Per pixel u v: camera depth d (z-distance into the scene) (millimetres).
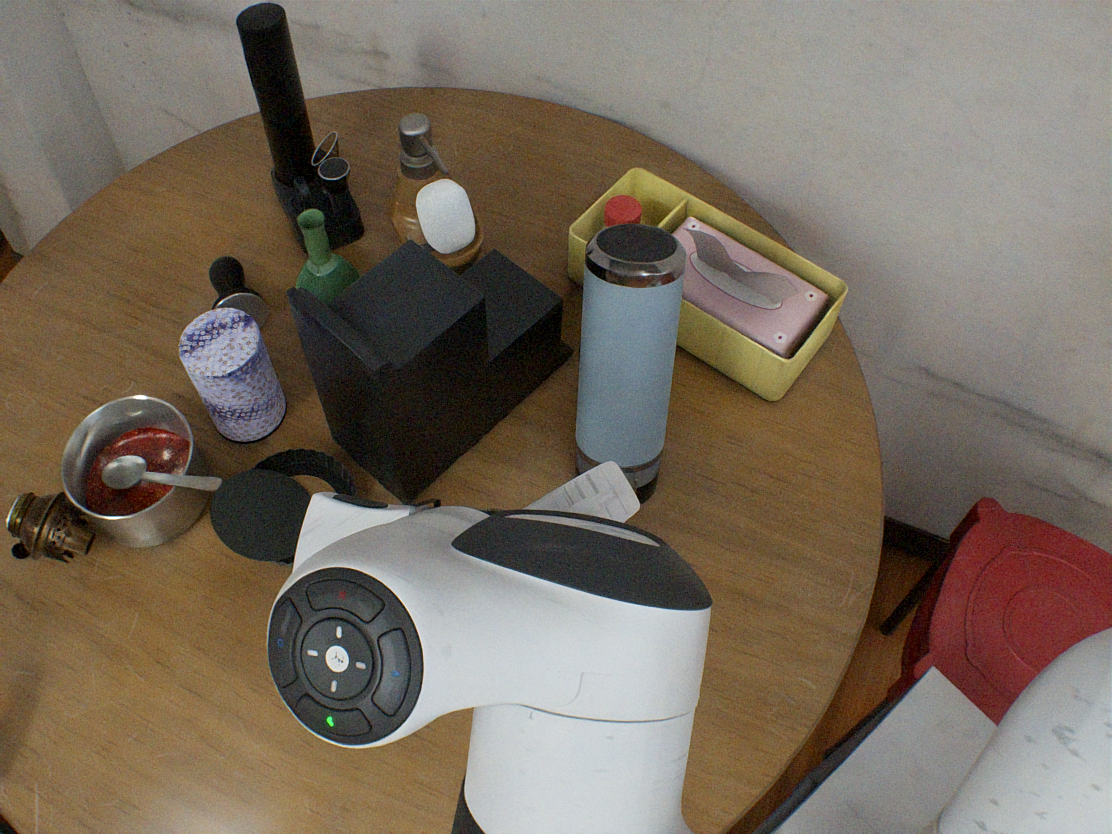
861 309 1316
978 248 1143
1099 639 327
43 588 878
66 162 1667
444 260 1014
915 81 1003
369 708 364
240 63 1440
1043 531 1248
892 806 949
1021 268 1136
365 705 364
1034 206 1058
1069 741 297
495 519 420
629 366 815
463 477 948
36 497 866
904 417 1456
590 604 387
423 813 782
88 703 822
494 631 376
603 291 784
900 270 1229
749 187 1231
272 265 1085
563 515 456
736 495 940
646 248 783
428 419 854
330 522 528
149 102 1618
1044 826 296
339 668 369
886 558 1734
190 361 870
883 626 1641
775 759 807
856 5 962
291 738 813
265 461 936
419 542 415
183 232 1112
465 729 820
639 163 1172
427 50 1268
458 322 788
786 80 1077
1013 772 312
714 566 902
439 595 375
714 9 1041
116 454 938
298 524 910
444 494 938
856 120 1078
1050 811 295
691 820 780
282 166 1084
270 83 980
